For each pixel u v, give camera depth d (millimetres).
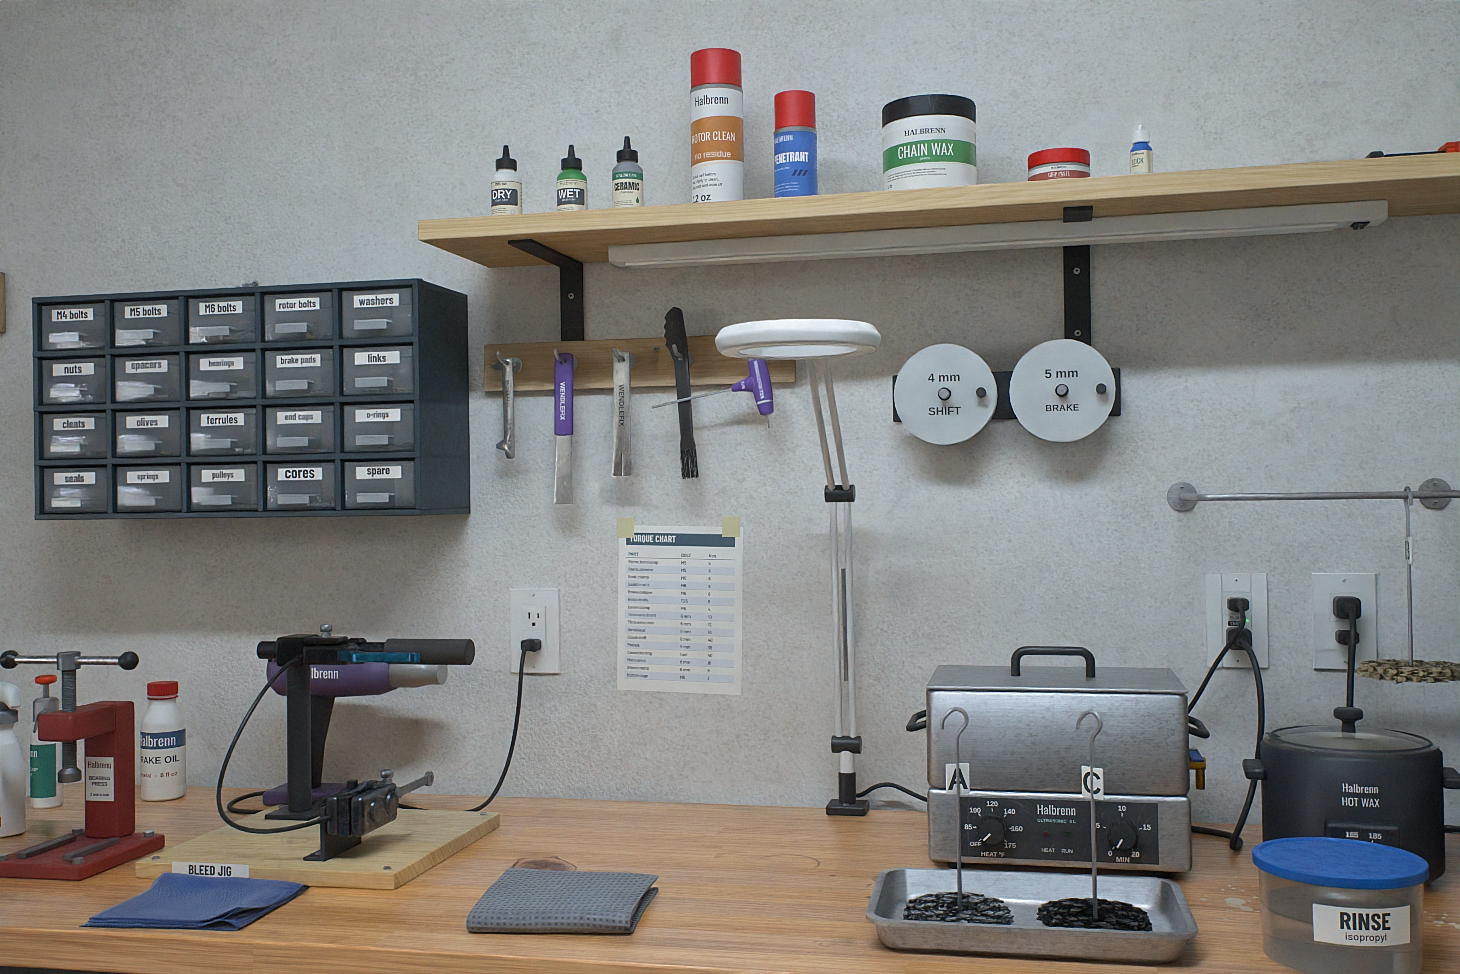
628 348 1871
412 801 1872
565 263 1867
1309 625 1689
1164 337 1727
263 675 2004
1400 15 1669
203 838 1612
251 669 2008
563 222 1672
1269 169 1493
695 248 1736
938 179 1628
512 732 1918
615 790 1885
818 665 1823
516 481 1918
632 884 1388
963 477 1782
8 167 2101
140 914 1359
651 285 1876
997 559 1772
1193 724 1553
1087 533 1747
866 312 1810
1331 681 1683
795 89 1833
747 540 1845
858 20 1814
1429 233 1661
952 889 1374
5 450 2101
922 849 1580
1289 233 1615
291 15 1997
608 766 1887
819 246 1701
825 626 1821
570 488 1850
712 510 1856
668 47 1872
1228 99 1712
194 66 2032
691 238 1726
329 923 1340
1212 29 1716
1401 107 1668
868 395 1809
